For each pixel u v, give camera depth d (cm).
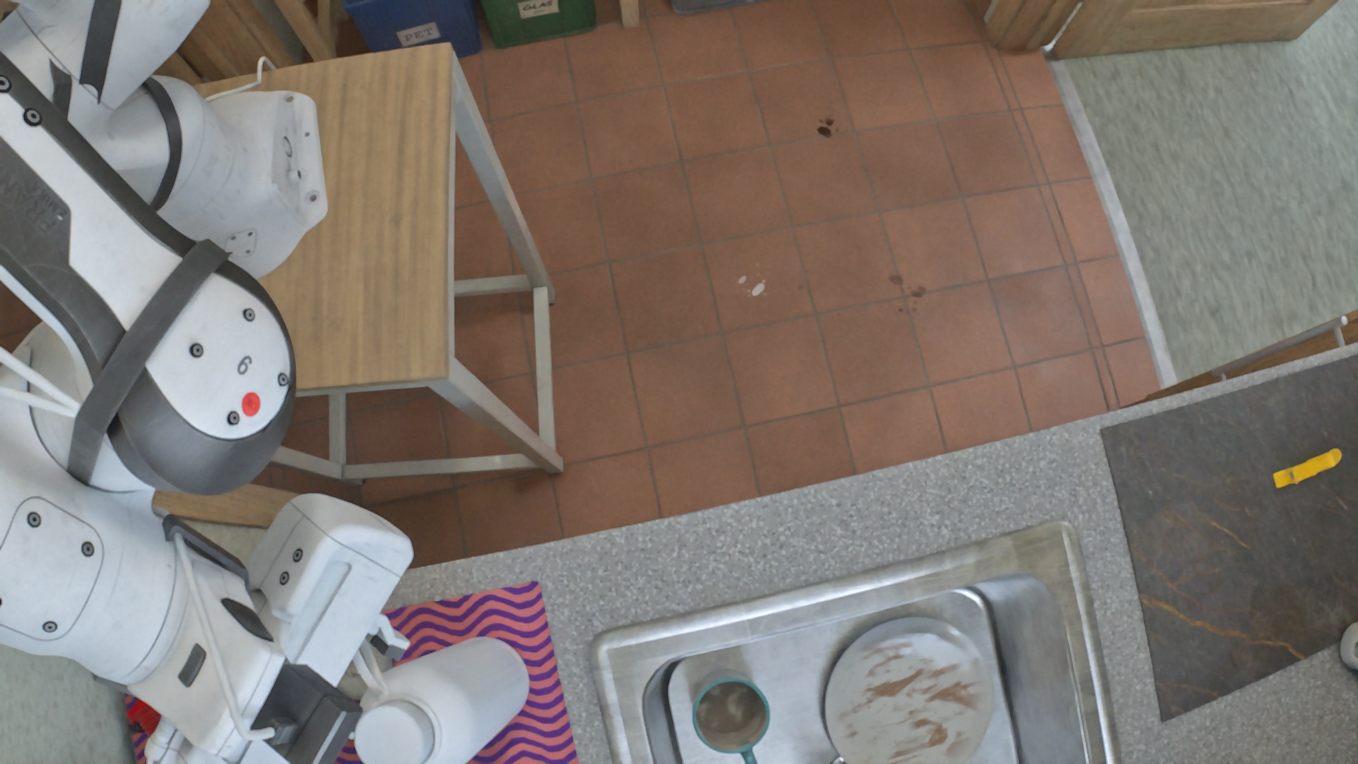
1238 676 76.4
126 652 33.3
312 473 143.0
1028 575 78.8
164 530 36.7
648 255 179.2
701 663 93.0
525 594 77.5
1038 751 85.8
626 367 174.2
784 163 184.0
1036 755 86.3
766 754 91.0
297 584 42.2
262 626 37.1
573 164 183.0
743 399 173.4
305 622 44.4
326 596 45.1
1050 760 83.0
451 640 76.4
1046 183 185.0
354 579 46.1
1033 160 186.0
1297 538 79.5
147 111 58.9
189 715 33.8
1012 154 186.1
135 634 33.4
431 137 84.7
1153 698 76.3
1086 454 81.2
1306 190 187.7
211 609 35.6
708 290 177.8
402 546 48.1
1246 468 80.9
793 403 173.4
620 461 170.4
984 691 91.2
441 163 84.1
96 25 45.8
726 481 170.0
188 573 35.2
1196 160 187.8
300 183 82.4
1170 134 189.0
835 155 184.7
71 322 26.5
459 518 167.6
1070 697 77.4
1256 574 78.6
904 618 92.3
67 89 46.9
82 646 31.9
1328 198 187.5
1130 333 178.1
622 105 186.2
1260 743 75.2
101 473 32.0
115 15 46.4
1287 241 184.3
